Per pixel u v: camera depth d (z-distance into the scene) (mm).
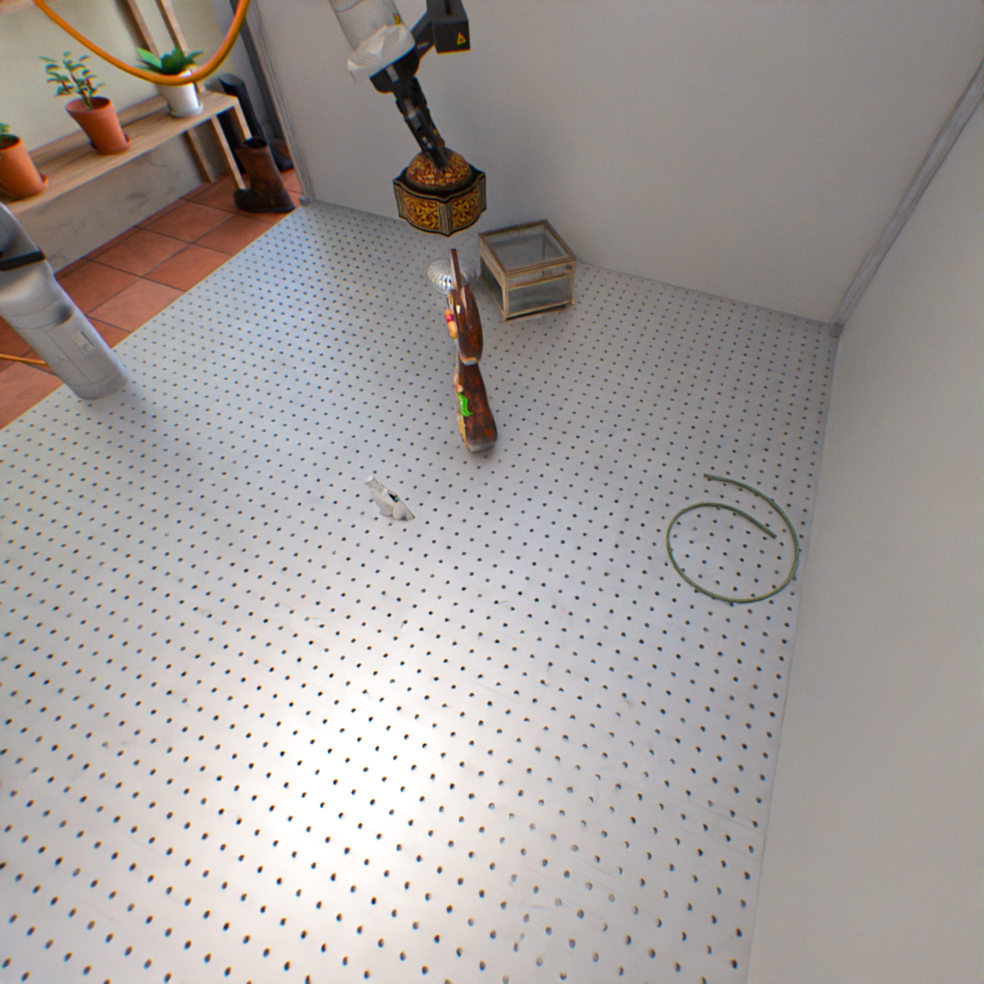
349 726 648
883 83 792
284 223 1309
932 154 813
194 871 566
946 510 457
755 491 840
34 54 2127
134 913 548
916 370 624
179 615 730
